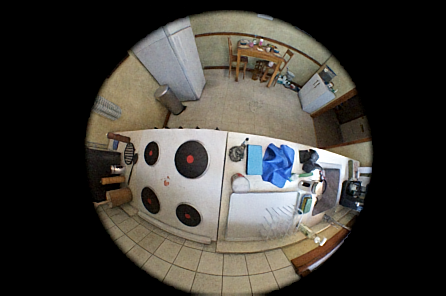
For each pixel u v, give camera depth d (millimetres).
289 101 1414
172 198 315
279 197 319
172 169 331
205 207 314
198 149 335
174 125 1312
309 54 550
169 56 435
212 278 99
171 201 313
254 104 1372
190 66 725
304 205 290
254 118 1335
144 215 275
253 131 1306
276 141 355
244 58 1033
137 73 403
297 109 1394
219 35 661
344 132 1274
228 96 1389
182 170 324
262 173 336
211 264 158
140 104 650
